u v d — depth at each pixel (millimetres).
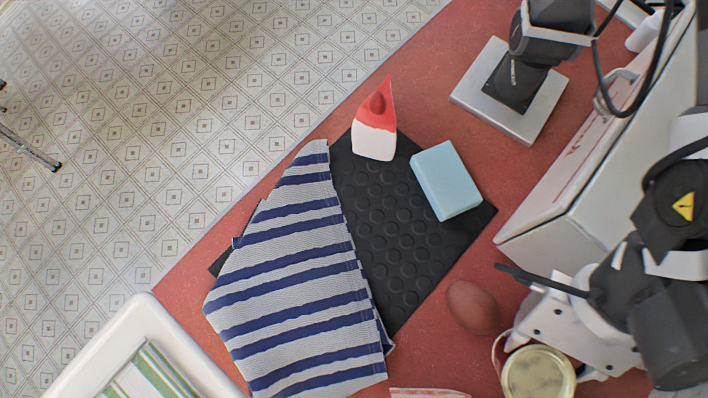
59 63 1670
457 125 572
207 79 1633
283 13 1733
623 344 262
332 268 497
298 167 524
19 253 1414
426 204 536
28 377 1279
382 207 534
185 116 1583
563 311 290
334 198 534
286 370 458
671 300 205
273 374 447
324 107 1597
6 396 1249
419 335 490
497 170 553
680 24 395
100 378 474
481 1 639
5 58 1693
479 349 485
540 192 458
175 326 487
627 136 351
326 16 1728
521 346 363
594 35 408
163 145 1547
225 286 474
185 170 1516
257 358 445
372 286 504
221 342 486
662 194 212
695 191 185
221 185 1500
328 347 472
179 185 1499
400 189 542
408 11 1739
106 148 1543
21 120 1586
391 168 550
